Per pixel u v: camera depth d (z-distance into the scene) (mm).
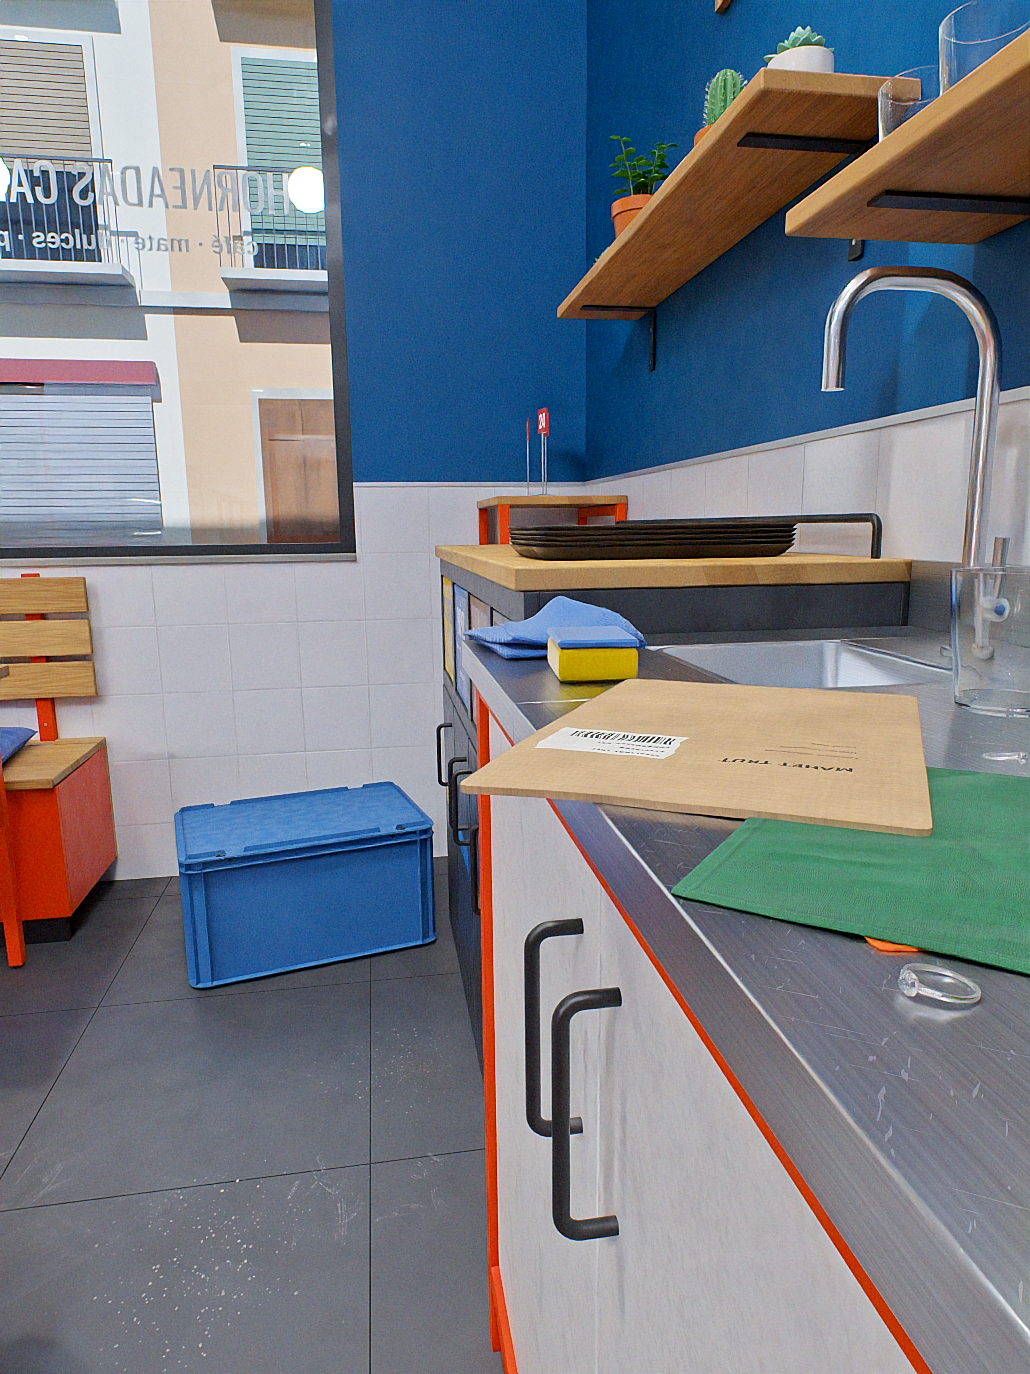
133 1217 1336
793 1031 215
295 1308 1177
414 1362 1099
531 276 2513
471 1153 1465
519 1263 893
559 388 2584
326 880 2069
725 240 1493
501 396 2560
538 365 2561
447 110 2396
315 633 2594
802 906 281
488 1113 1047
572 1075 588
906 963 247
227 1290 1206
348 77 2341
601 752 464
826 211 823
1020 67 570
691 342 1746
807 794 385
